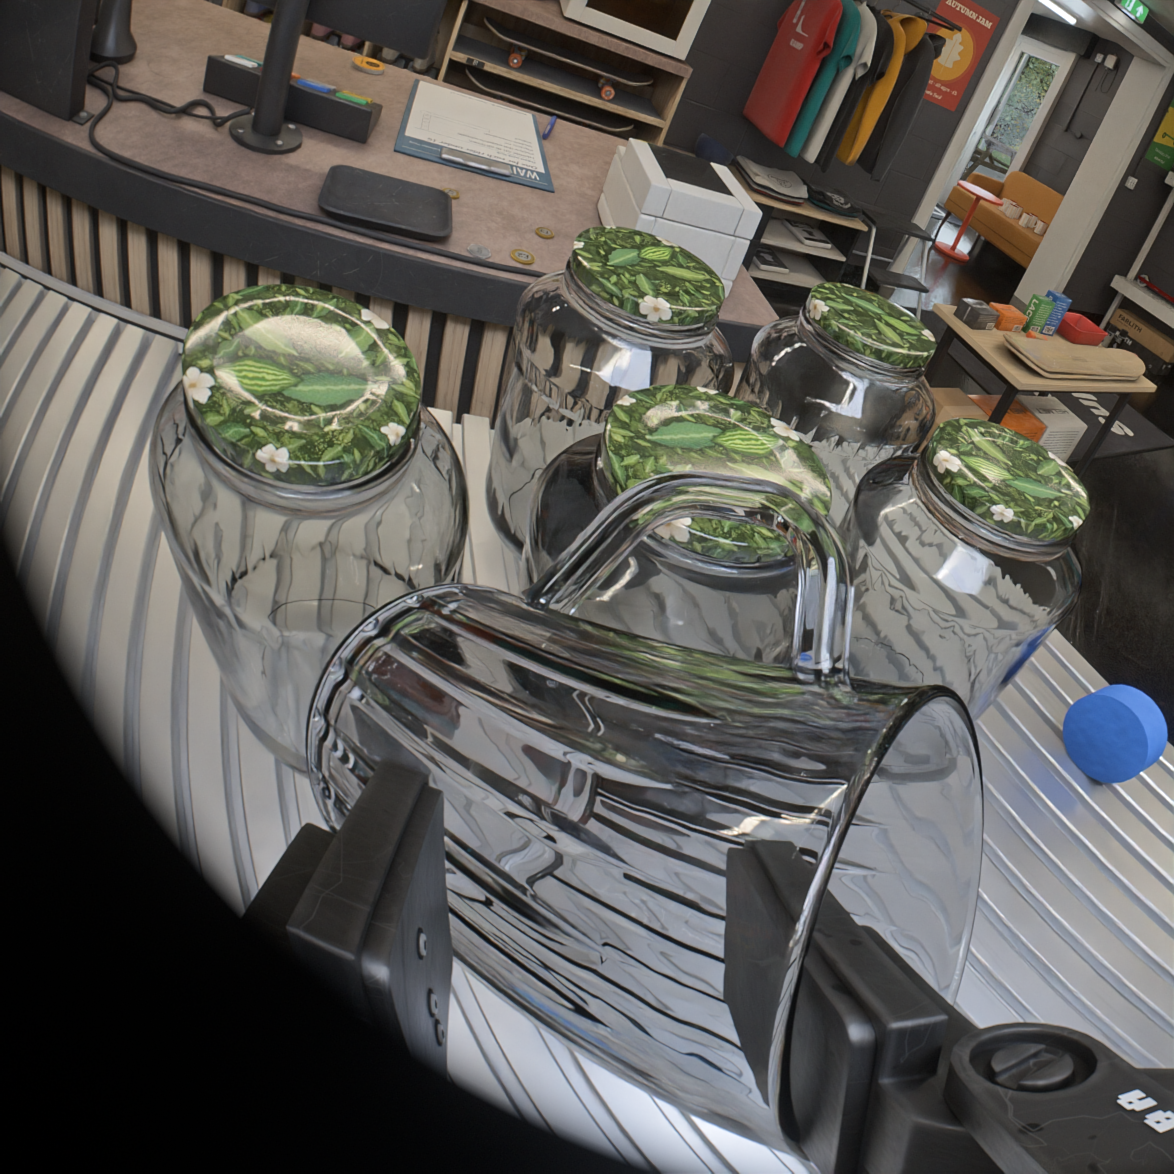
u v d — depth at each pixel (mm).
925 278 4626
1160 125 5093
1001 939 207
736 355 745
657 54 2311
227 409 101
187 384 94
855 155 2899
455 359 547
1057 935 216
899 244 4025
